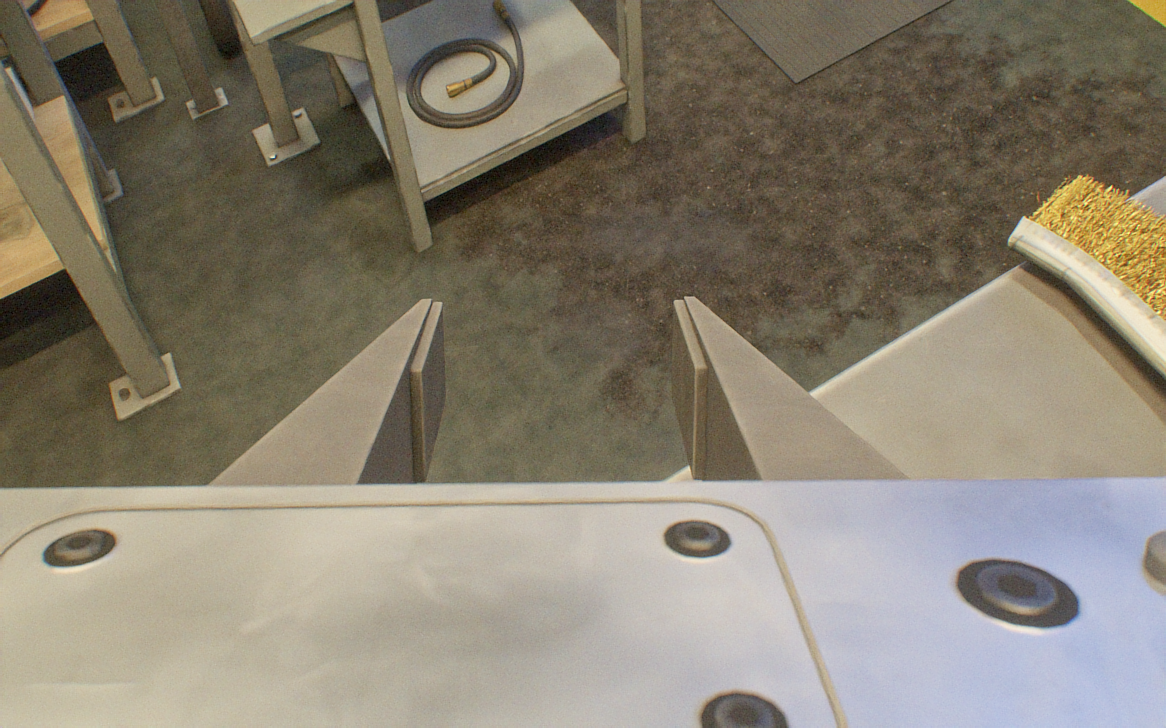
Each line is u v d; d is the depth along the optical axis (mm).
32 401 1589
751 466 127
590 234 1683
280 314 1644
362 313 1630
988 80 1806
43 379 1612
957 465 368
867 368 394
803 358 1507
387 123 1512
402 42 1841
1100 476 360
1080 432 371
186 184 1838
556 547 81
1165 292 386
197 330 1641
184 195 1822
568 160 1785
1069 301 404
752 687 66
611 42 1957
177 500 88
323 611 74
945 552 80
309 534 83
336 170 1823
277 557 80
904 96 1802
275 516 86
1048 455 367
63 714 64
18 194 1559
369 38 1415
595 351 1547
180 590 76
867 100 1804
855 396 388
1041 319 400
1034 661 68
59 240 1342
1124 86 1768
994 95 1783
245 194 1809
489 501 88
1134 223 403
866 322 1533
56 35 1819
